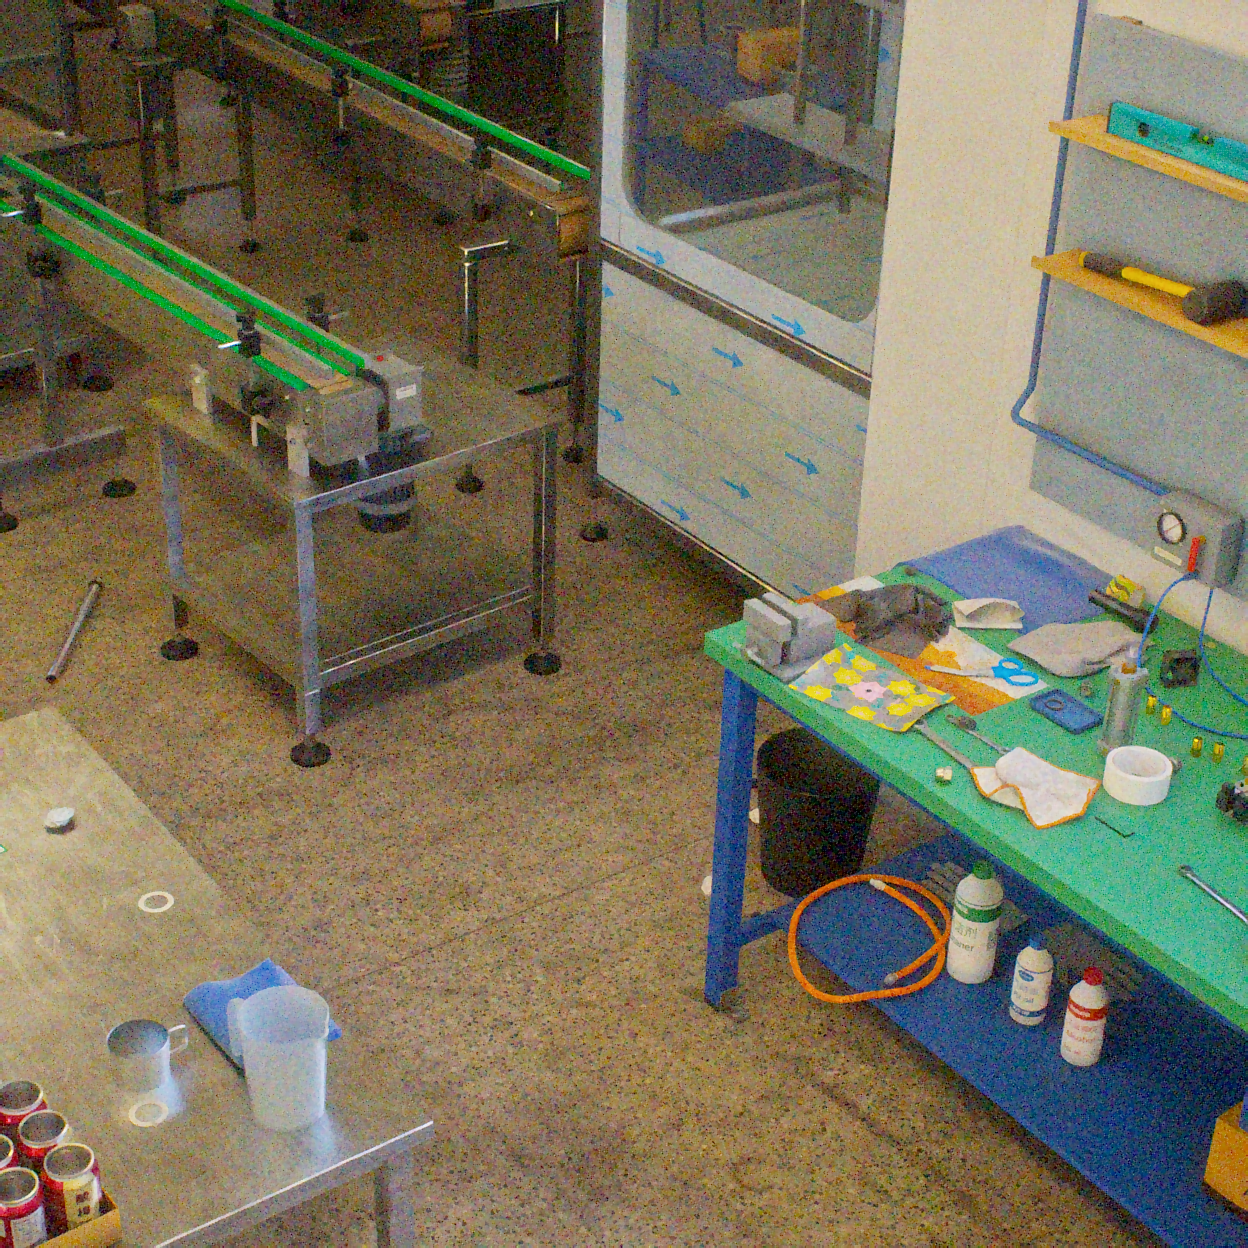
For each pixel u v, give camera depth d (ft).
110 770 11.409
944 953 13.391
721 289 16.725
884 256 14.255
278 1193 8.832
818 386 16.136
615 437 18.565
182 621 17.244
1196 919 10.373
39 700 16.737
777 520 17.003
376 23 24.727
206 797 15.684
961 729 11.767
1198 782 11.391
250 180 24.847
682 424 17.701
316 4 25.742
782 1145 12.789
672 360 17.571
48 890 10.506
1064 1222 12.324
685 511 18.007
